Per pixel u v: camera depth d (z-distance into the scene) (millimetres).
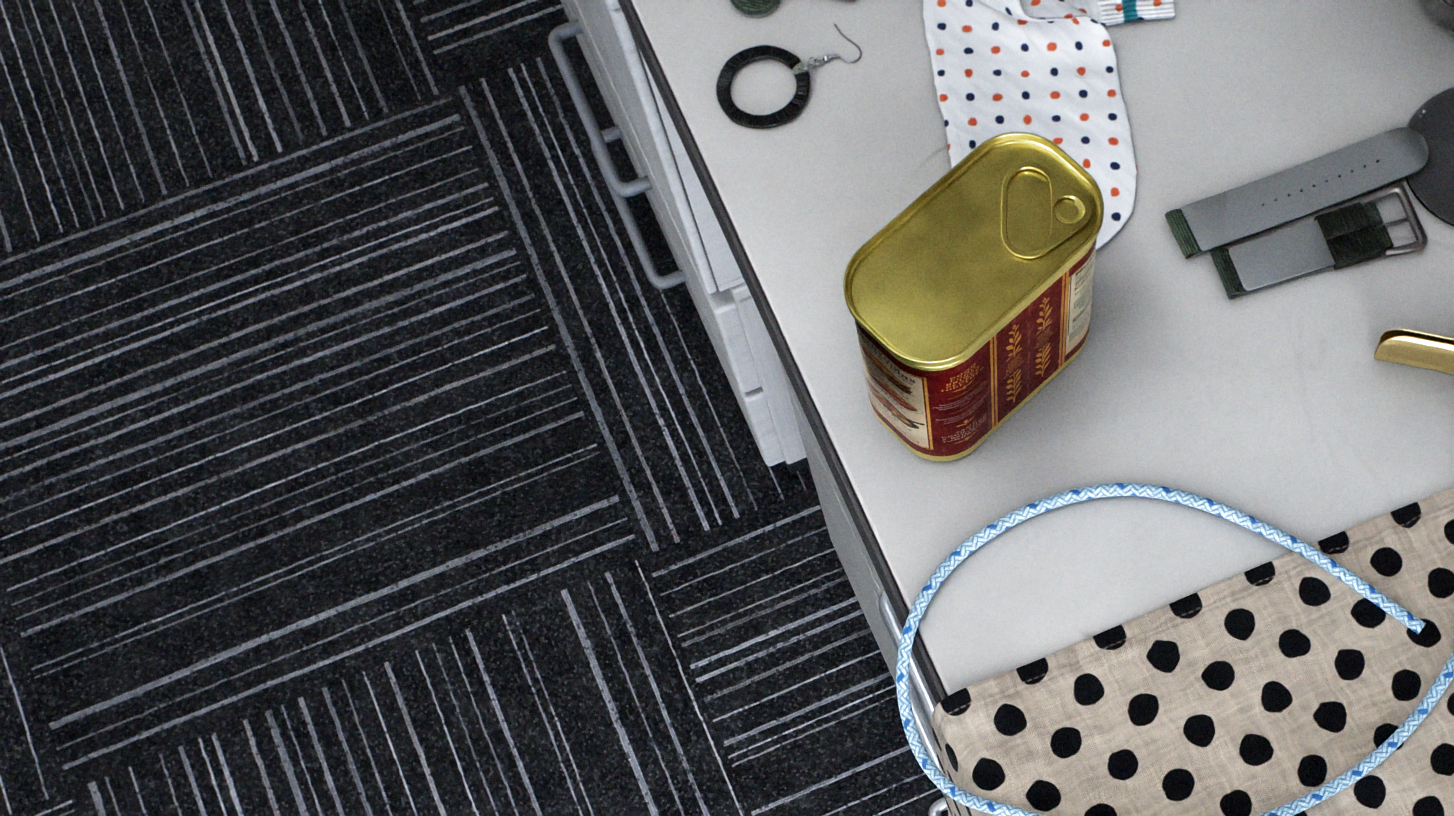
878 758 1548
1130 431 638
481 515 1605
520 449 1623
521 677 1564
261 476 1613
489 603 1582
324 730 1549
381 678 1562
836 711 1559
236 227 1681
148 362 1642
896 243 566
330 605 1580
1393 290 654
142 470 1613
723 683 1565
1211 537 627
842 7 685
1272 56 681
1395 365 646
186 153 1702
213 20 1743
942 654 614
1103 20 682
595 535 1601
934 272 563
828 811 1534
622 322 1659
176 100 1718
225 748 1543
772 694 1562
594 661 1569
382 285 1667
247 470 1614
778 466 1621
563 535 1601
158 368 1641
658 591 1587
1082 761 602
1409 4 688
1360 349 648
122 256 1672
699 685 1564
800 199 662
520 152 1707
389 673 1564
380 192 1693
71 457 1616
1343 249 652
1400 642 616
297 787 1535
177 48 1734
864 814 1534
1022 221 568
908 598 619
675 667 1568
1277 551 626
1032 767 599
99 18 1742
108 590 1581
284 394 1635
